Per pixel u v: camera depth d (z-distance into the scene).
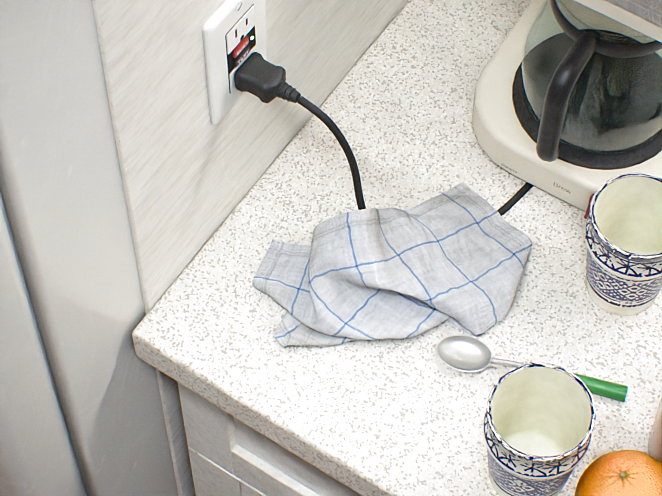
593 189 1.389
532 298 1.386
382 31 1.530
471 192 1.434
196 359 1.358
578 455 1.226
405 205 1.432
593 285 1.362
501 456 1.227
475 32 1.526
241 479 1.549
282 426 1.329
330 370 1.353
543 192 1.438
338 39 1.449
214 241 1.414
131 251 1.308
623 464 1.232
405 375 1.350
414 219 1.395
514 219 1.425
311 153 1.459
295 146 1.463
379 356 1.359
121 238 1.282
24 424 1.292
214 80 1.265
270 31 1.320
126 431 1.481
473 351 1.359
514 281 1.372
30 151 1.097
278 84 1.280
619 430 1.325
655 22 1.195
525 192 1.433
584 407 1.237
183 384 1.383
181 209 1.341
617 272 1.311
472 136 1.468
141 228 1.293
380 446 1.319
